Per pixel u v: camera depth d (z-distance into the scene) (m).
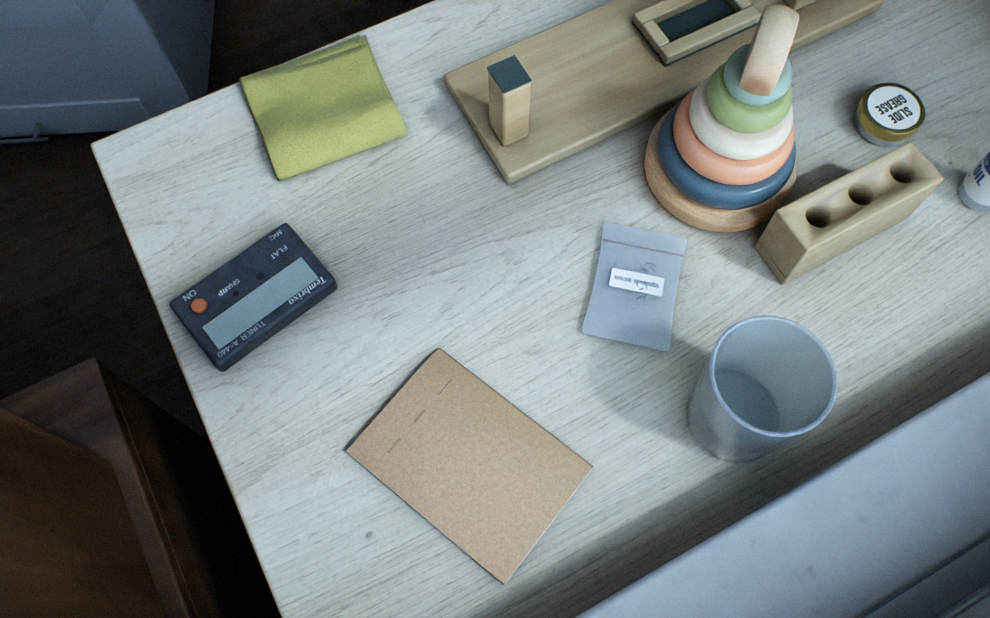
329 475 0.607
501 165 0.692
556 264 0.674
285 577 0.579
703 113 0.621
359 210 0.694
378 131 0.705
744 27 0.740
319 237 0.684
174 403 1.395
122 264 1.497
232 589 0.843
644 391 0.632
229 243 0.682
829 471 0.546
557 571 0.580
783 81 0.577
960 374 0.636
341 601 0.573
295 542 0.589
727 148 0.616
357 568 0.582
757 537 0.529
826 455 0.612
